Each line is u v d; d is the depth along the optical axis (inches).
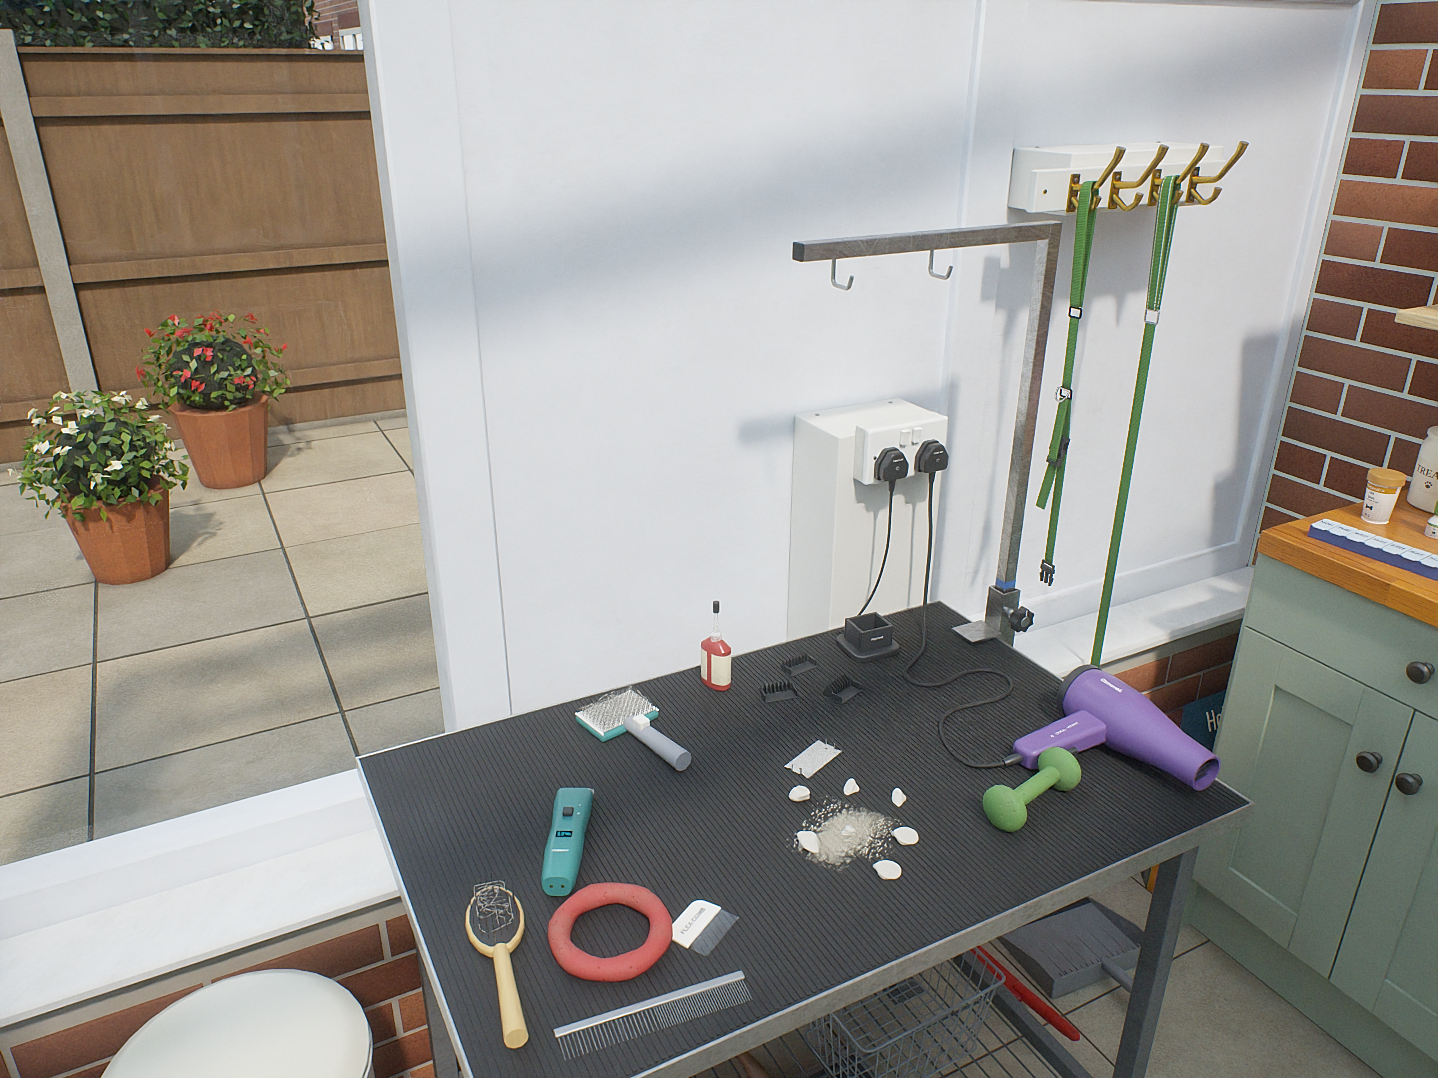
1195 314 78.48
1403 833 65.77
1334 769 69.51
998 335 70.15
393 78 47.07
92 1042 52.27
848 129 59.39
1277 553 69.27
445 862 46.51
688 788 51.29
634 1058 37.35
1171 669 84.85
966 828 48.56
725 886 45.11
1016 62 62.22
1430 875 65.06
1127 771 52.49
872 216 62.20
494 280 53.12
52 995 49.59
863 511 63.54
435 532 55.80
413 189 49.14
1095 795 50.77
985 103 62.25
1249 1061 73.56
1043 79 64.39
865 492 63.07
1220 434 85.04
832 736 55.20
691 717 56.80
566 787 51.35
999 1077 72.38
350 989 58.41
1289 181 78.04
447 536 56.20
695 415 61.45
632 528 62.23
